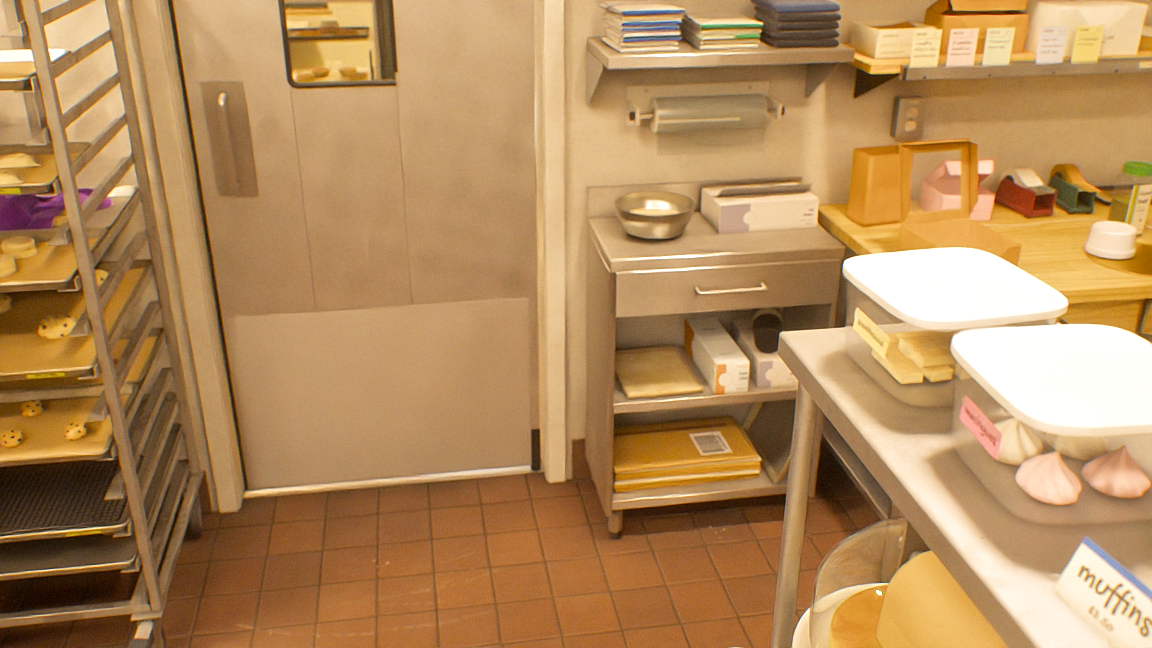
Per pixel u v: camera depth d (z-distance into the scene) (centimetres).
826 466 341.1
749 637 266.6
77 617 247.2
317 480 326.2
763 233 282.0
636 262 264.8
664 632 268.2
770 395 289.8
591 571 291.0
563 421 323.0
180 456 307.9
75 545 249.4
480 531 308.2
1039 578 75.7
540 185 297.7
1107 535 80.5
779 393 290.0
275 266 295.2
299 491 326.9
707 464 302.8
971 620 85.2
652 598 280.5
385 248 298.4
